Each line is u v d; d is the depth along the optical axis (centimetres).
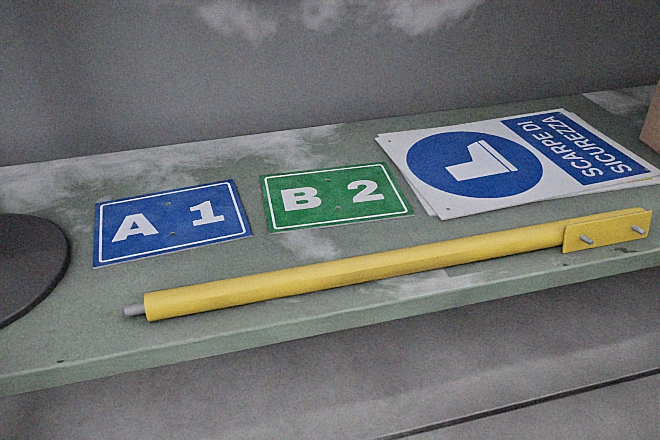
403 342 76.7
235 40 72.8
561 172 66.4
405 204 61.7
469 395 69.3
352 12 74.5
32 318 48.4
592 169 66.8
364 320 49.8
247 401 69.2
